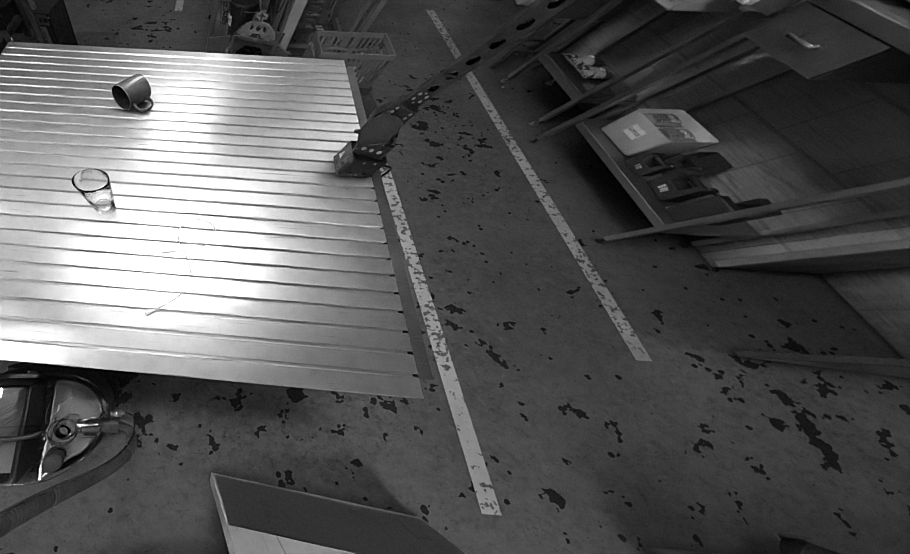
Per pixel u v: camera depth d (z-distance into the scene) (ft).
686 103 4.944
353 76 2.795
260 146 2.356
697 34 4.137
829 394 3.728
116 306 1.764
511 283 4.407
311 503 2.999
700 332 4.083
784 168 4.078
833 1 3.132
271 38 4.695
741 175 4.387
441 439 3.476
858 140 3.647
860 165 3.622
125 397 3.663
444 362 3.877
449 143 5.778
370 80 5.743
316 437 3.478
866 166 3.589
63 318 1.690
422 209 5.032
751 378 3.810
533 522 3.132
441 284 4.392
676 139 4.423
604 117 5.684
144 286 1.784
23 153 2.291
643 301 4.288
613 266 4.549
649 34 5.433
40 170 2.211
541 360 3.898
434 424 3.548
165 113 2.519
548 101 6.398
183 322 1.684
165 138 2.378
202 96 2.644
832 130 3.801
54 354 1.598
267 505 2.821
